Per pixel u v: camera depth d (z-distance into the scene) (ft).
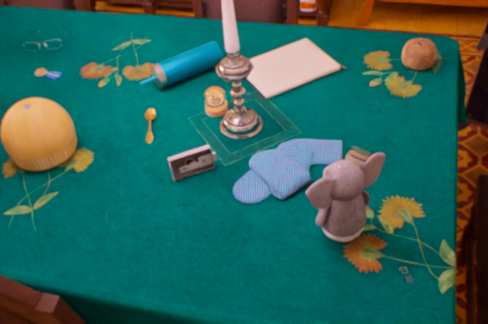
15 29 6.426
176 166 4.464
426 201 4.126
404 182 4.281
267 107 5.059
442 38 5.614
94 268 3.932
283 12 6.618
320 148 4.584
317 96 5.115
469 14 10.420
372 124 4.783
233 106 5.108
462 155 7.840
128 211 4.292
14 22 6.545
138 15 6.421
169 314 3.614
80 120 5.138
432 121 4.744
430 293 3.573
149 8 10.955
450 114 4.766
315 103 5.046
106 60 5.817
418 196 4.169
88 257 4.007
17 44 6.186
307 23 10.641
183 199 4.337
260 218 4.140
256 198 4.248
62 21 6.472
